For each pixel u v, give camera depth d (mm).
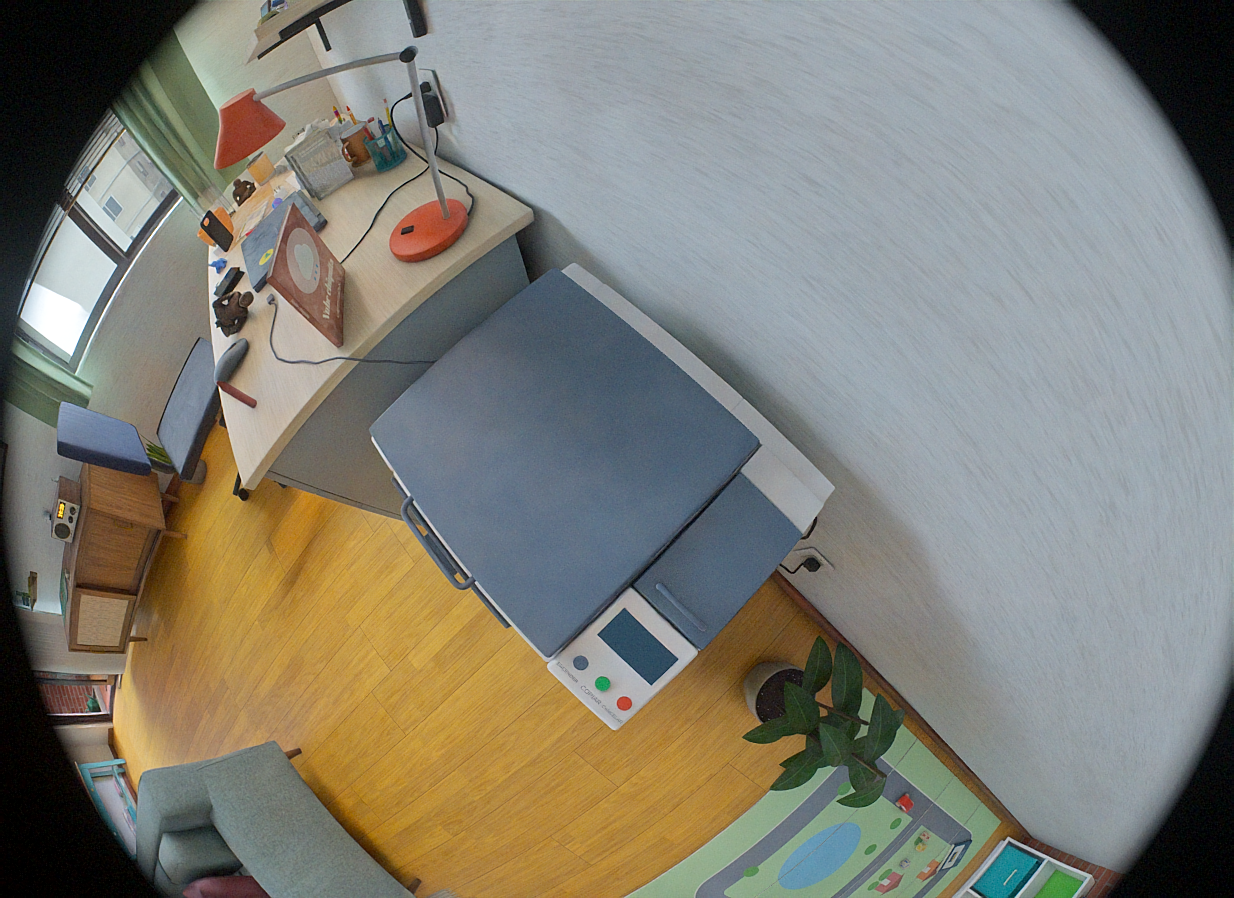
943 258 200
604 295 495
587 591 382
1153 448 101
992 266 169
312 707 966
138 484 790
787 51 152
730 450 422
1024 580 303
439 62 360
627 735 1018
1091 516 184
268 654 1001
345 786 887
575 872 861
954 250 187
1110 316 102
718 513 412
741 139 250
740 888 829
